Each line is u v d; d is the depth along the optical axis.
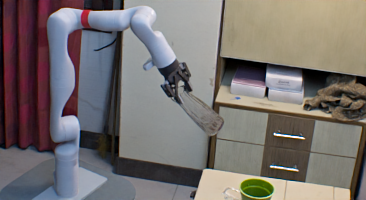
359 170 3.345
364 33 3.033
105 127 3.531
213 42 3.148
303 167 3.193
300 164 3.189
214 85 3.252
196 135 3.345
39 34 3.302
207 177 2.517
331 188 2.517
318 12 3.026
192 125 3.327
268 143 3.169
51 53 2.503
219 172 2.554
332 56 3.096
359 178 3.295
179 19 3.128
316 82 3.397
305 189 2.498
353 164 3.152
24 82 3.433
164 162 3.429
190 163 3.410
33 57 3.421
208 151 3.396
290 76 3.174
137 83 3.281
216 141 3.232
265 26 3.085
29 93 3.489
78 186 2.767
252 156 3.206
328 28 3.048
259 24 3.085
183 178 3.435
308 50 3.101
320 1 3.006
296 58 3.123
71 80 2.554
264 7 3.052
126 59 3.241
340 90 3.084
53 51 2.493
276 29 3.083
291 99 3.162
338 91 3.094
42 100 3.459
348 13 3.009
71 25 2.471
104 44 3.438
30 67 3.436
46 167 2.939
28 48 3.383
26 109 3.502
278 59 3.137
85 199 2.763
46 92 3.452
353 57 3.083
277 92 3.156
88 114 3.606
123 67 3.259
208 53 3.172
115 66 3.417
